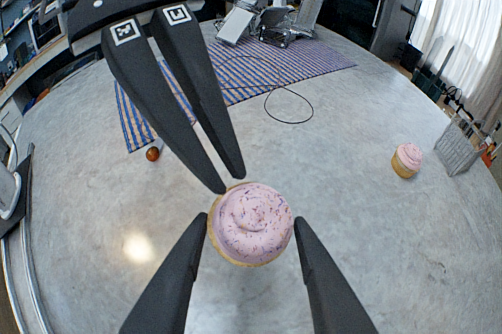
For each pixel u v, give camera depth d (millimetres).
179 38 108
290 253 260
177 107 110
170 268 97
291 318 211
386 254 256
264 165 335
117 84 455
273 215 134
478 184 336
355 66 561
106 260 229
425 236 268
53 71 1542
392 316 199
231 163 133
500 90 501
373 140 382
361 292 227
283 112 407
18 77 848
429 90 785
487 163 554
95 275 213
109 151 337
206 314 209
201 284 231
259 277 241
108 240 247
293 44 597
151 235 261
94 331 160
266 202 134
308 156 350
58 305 161
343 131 389
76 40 74
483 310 137
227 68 486
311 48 591
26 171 262
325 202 304
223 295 226
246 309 217
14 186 220
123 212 275
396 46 934
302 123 393
